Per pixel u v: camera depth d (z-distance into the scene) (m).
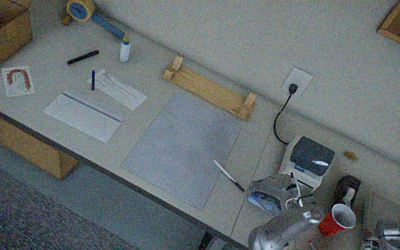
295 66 1.367
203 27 1.423
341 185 1.265
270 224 0.824
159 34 1.540
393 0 1.082
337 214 1.156
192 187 1.151
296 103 1.479
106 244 1.853
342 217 1.147
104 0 1.545
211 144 1.281
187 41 1.502
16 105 1.189
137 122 1.266
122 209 1.716
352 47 1.229
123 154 1.169
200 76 1.483
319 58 1.306
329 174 1.334
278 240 0.809
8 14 1.346
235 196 1.174
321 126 1.488
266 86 1.485
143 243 1.641
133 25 1.569
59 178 1.722
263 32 1.329
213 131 1.322
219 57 1.487
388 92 1.283
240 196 1.178
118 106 1.291
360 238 1.192
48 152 1.587
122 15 1.558
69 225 1.868
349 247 1.160
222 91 1.459
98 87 1.323
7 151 1.761
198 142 1.272
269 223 0.826
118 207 1.718
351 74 1.296
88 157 1.132
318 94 1.407
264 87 1.492
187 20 1.433
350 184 1.269
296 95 1.446
